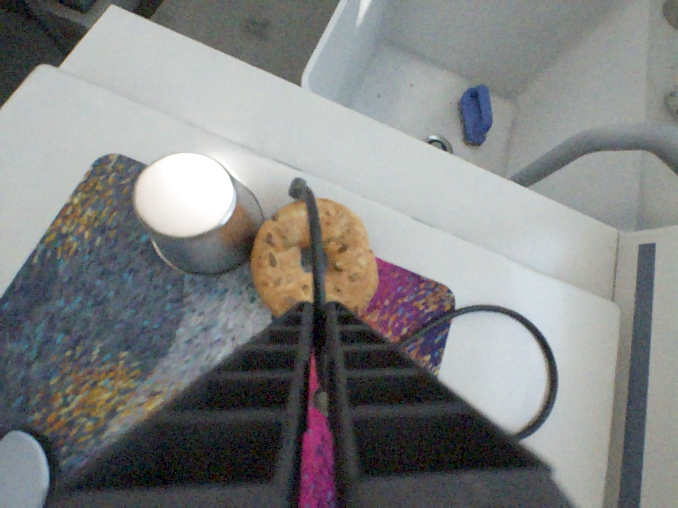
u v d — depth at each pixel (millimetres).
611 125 325
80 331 172
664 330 235
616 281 280
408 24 716
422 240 226
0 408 157
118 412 167
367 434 51
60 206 186
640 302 256
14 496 132
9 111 193
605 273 280
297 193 177
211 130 241
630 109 458
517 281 233
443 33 708
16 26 1166
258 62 1329
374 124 271
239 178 211
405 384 63
